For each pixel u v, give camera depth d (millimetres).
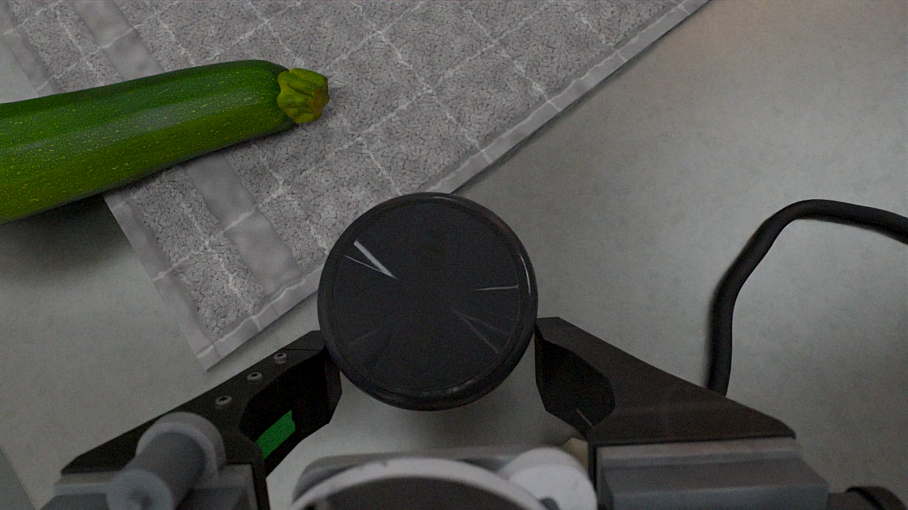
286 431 151
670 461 102
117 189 246
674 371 215
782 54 253
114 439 119
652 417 114
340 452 213
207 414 128
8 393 226
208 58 264
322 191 240
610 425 112
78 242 244
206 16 271
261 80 218
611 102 250
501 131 244
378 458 87
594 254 230
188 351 227
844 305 219
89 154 210
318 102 228
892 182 233
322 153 246
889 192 232
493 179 242
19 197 211
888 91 245
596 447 106
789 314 219
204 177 245
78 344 230
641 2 260
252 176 244
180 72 220
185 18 271
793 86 248
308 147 247
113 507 91
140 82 217
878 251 225
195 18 271
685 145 242
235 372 224
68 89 263
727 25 259
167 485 90
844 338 215
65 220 247
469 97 250
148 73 263
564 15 260
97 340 230
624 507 95
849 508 95
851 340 215
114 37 270
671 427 110
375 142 246
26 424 222
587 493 82
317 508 69
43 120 206
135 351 228
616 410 118
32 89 268
